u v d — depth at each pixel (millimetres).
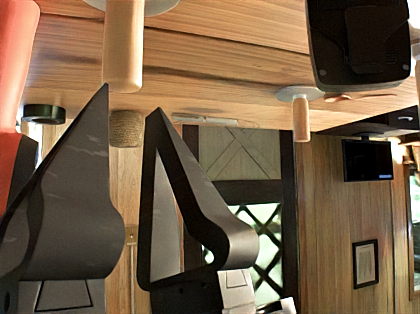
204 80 348
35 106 416
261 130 2199
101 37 235
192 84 361
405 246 2648
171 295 107
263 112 518
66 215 58
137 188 1804
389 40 167
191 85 364
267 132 2217
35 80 323
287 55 282
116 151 1781
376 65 158
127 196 1776
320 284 2235
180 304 103
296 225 2214
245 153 2128
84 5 190
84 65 290
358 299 2366
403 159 2740
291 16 213
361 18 163
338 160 2432
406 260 2636
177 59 286
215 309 93
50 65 285
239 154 2109
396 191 2670
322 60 174
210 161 2020
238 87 378
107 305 1659
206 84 363
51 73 305
